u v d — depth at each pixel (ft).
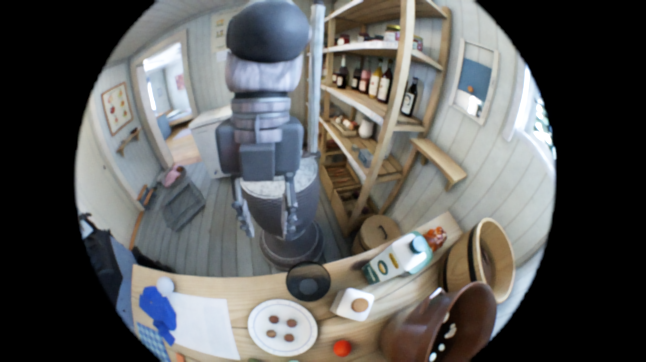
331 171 5.417
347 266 1.287
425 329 0.331
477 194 1.257
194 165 6.398
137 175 3.607
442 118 1.690
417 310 0.547
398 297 0.988
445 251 1.272
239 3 2.159
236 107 0.369
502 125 0.677
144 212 3.766
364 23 2.280
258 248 3.789
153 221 3.619
